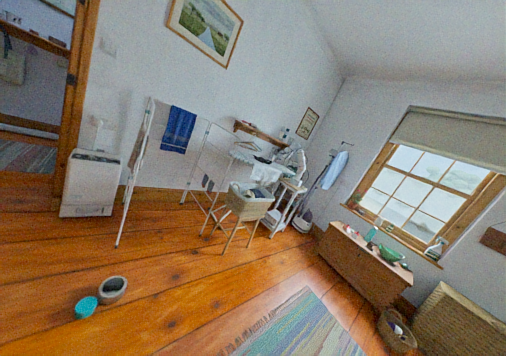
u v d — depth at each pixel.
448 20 1.294
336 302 1.592
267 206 1.607
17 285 0.795
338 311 1.502
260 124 2.167
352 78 2.648
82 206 1.207
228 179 2.289
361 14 1.573
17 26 1.516
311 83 2.360
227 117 1.847
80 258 1.008
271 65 1.864
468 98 1.767
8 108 1.761
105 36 1.077
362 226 2.281
